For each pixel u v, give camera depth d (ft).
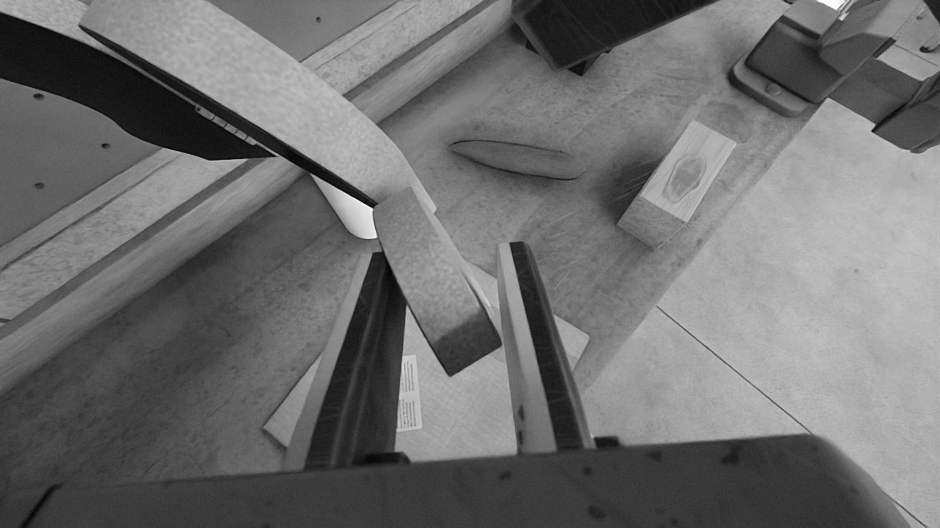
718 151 1.410
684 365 4.041
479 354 0.275
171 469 1.213
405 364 1.323
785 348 4.114
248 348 1.359
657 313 4.256
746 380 3.994
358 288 0.285
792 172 4.990
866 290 4.370
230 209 1.468
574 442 0.178
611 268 1.482
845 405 3.895
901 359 4.074
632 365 4.039
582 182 1.634
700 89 1.841
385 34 1.524
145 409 1.280
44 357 1.313
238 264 1.483
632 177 1.645
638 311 1.417
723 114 1.781
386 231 0.323
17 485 1.194
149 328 1.385
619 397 3.915
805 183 4.925
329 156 0.363
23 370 1.288
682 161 1.392
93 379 1.317
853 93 1.635
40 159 0.930
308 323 1.395
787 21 1.617
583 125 1.753
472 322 0.275
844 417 3.851
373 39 1.498
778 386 3.963
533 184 1.629
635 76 1.872
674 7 0.255
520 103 1.802
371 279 0.294
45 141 0.914
